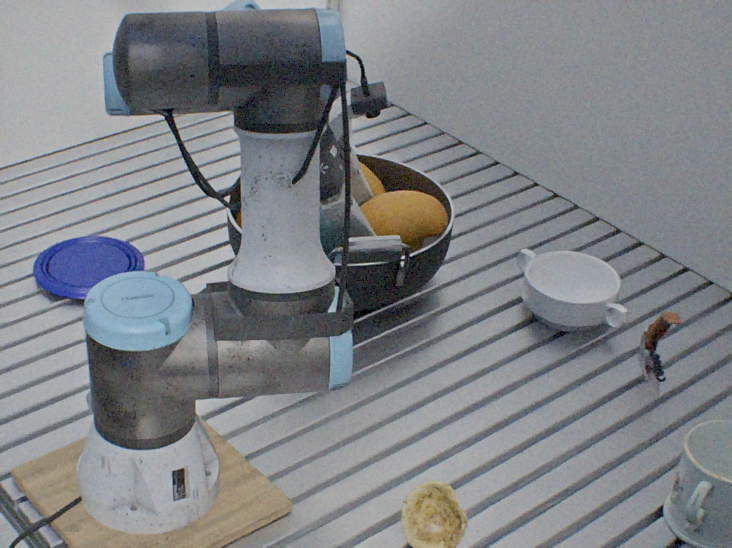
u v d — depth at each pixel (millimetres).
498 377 1321
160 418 1036
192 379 1019
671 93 1458
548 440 1239
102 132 1722
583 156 1603
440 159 1727
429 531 1105
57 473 1135
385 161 1529
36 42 1585
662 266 1527
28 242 1488
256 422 1243
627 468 1209
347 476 1193
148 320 992
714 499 1090
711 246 1486
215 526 1092
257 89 958
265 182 990
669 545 1126
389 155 1728
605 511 1174
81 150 1691
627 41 1484
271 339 1022
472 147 1860
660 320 1277
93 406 1053
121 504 1074
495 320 1409
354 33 1884
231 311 1028
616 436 1249
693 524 1081
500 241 1569
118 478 1059
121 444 1049
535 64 1615
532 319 1421
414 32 1778
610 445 1237
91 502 1080
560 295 1447
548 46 1587
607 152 1568
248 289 1014
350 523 1126
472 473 1197
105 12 1633
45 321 1356
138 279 1040
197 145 1721
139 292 1024
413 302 1429
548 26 1575
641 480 1197
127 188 1614
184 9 1716
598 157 1583
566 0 1537
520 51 1628
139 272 1049
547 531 1131
